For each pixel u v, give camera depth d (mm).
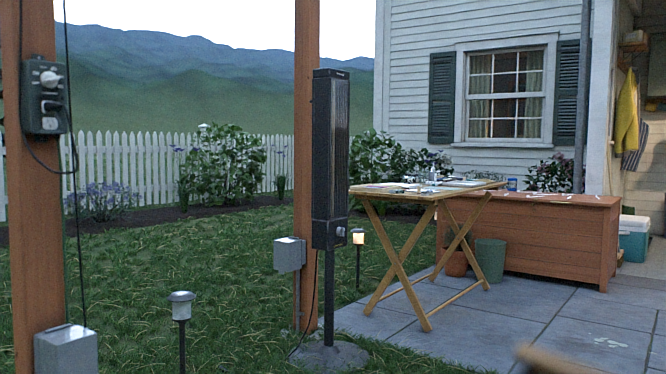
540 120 6268
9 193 1246
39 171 1228
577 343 2435
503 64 9738
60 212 1274
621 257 4036
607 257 3232
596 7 3720
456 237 3334
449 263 3595
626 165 5110
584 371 287
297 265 2422
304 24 2366
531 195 3637
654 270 3855
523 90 9340
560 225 3386
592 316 2816
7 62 1205
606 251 3233
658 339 2496
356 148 6343
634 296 3196
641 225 4055
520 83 9506
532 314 2838
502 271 3485
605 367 2177
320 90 2058
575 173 3929
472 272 3747
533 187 5443
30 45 1196
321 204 2092
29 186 1213
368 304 2760
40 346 1208
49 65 1188
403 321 2706
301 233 2457
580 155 3901
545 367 302
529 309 2925
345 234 2189
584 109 3873
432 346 2380
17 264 1243
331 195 2175
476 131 6706
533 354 311
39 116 1176
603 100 3732
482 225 3695
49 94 1192
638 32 4401
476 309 2926
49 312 1267
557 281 3522
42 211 1239
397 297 3119
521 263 3549
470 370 2140
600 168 3772
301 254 2404
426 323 2541
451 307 2946
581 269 3329
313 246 2131
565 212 3363
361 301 3034
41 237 1241
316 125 2081
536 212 3469
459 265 3575
